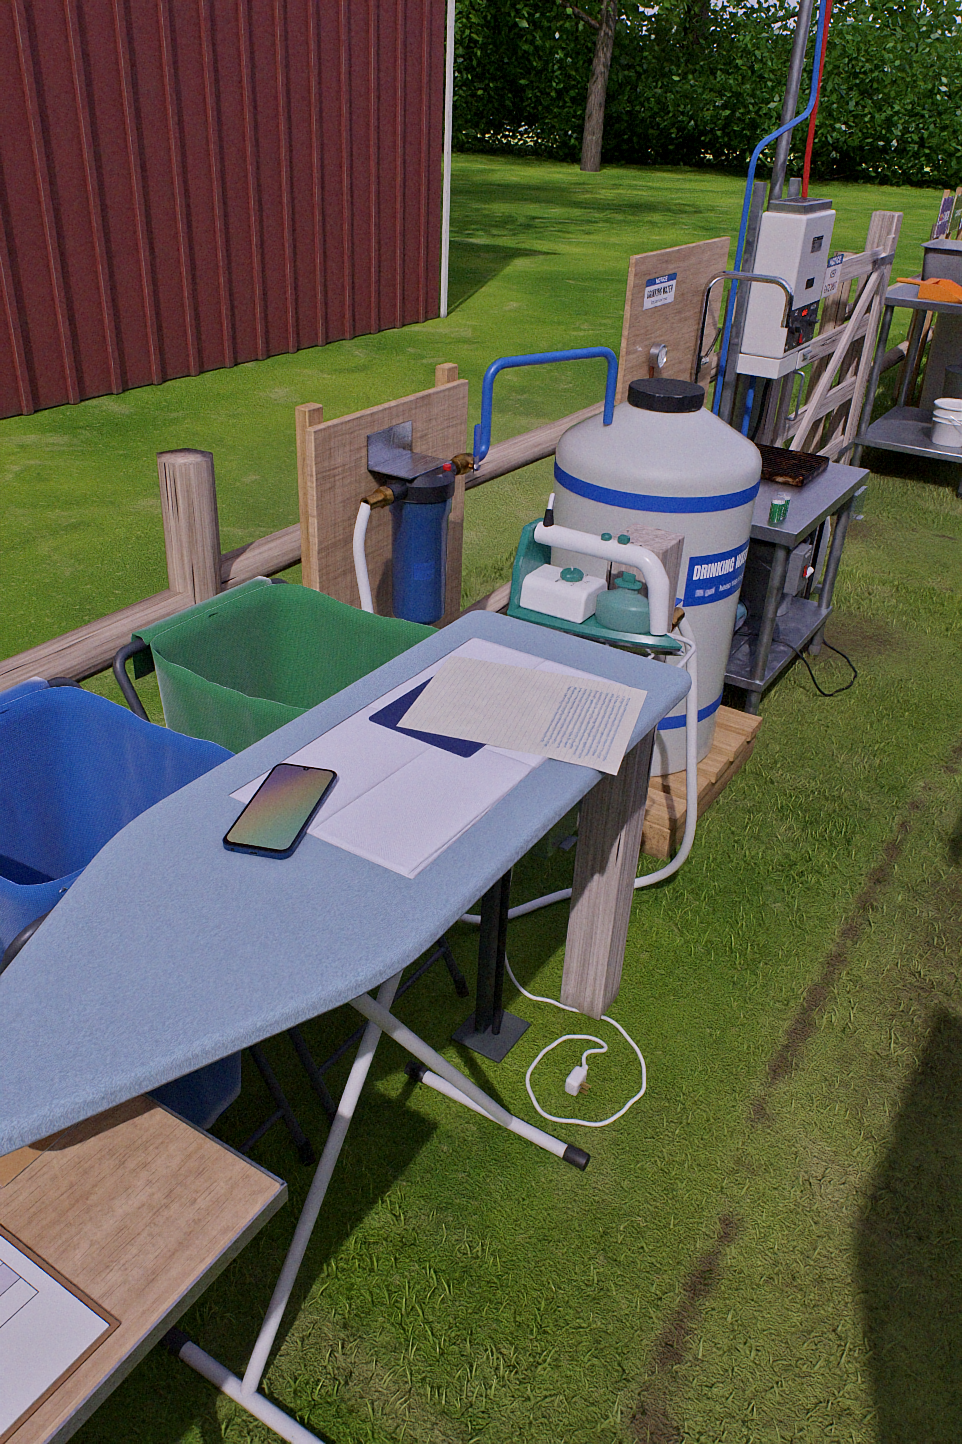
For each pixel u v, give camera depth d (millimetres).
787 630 3359
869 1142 1920
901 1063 2082
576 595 1621
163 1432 1464
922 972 2286
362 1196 1786
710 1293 1665
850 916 2453
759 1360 1580
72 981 960
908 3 25378
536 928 2374
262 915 1046
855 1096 2008
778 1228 1766
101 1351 802
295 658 1988
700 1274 1692
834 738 3138
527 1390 1519
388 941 1022
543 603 1652
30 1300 827
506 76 28142
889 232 4688
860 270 4432
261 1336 1486
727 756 2831
